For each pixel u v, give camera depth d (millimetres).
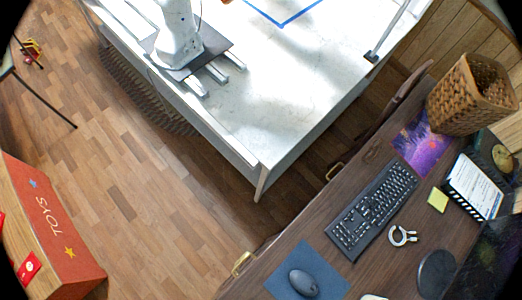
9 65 999
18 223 945
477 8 1341
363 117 1919
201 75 976
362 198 867
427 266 797
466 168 965
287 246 801
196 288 1369
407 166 952
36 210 1109
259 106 944
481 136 994
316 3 1213
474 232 870
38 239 946
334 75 1037
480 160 999
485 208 902
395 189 894
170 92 1587
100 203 1494
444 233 860
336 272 779
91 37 2004
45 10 2122
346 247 797
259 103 949
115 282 1332
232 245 1479
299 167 1711
